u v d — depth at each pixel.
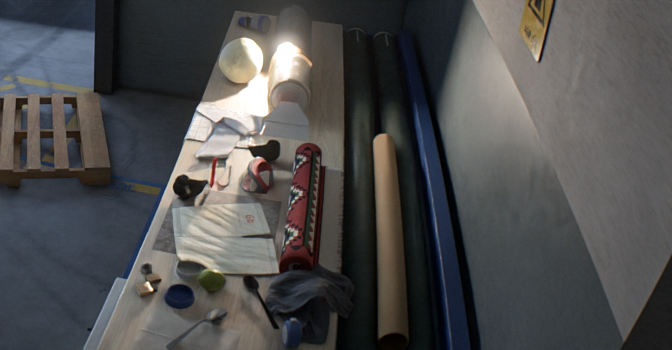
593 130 1.105
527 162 1.445
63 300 2.772
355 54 3.123
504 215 1.535
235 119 2.517
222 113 2.621
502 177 1.613
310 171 2.114
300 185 2.052
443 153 2.337
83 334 2.591
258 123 2.533
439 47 2.701
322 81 2.872
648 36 0.934
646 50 0.935
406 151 2.348
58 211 3.344
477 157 1.885
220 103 2.711
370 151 2.369
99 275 2.917
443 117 2.437
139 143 3.922
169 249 1.916
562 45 1.333
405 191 2.123
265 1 4.027
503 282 1.429
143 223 3.255
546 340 1.100
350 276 1.791
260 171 2.246
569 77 1.267
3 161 3.550
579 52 1.230
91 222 3.265
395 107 2.648
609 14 1.101
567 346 1.004
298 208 1.944
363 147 2.384
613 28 1.077
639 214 0.868
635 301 0.816
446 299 1.621
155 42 4.357
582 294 1.002
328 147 2.394
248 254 1.877
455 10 2.483
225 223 2.012
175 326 1.636
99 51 4.367
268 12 4.043
